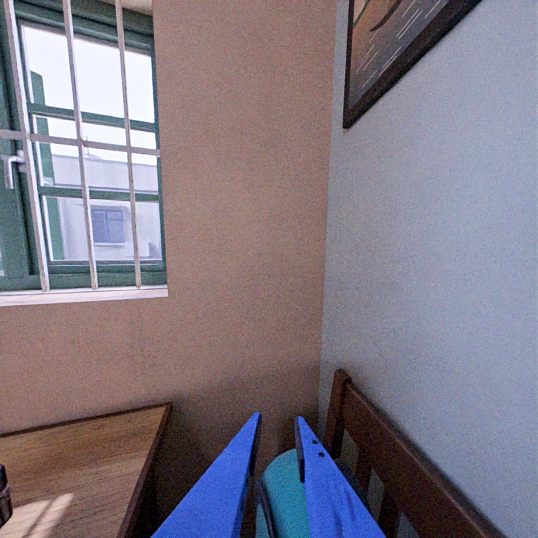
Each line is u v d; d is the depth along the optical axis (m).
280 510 0.235
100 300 0.435
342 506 0.056
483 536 0.200
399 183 0.324
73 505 0.295
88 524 0.276
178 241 0.463
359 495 0.210
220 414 0.545
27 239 0.520
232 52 0.446
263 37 0.460
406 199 0.312
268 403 0.583
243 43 0.450
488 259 0.214
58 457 0.361
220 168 0.469
